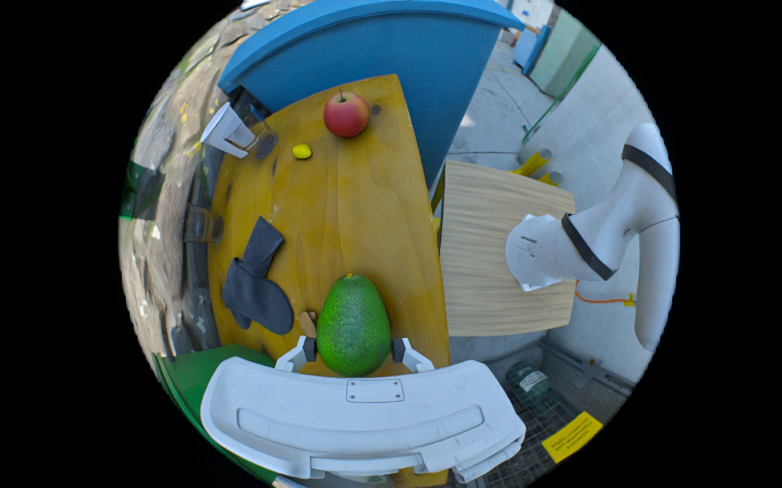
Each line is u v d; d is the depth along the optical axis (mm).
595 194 442
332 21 98
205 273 190
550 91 1060
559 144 607
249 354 145
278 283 178
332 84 265
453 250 336
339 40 151
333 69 223
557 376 567
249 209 199
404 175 184
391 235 176
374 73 257
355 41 162
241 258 188
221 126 128
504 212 338
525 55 958
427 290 165
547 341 759
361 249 176
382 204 181
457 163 362
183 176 125
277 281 178
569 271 160
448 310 319
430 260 169
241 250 190
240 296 161
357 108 151
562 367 557
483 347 895
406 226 176
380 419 52
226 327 174
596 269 106
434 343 156
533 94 1180
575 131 443
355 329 105
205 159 182
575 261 144
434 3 73
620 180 62
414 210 178
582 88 230
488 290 317
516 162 1060
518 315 301
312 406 50
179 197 123
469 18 98
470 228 339
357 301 117
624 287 244
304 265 178
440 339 156
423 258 170
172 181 96
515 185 345
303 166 199
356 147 195
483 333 304
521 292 309
